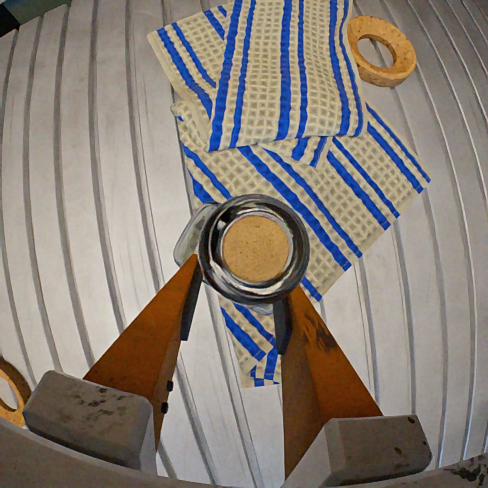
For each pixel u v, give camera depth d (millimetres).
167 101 302
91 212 295
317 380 56
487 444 282
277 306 95
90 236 293
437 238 299
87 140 299
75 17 309
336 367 60
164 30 305
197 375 287
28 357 294
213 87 285
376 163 299
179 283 85
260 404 286
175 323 67
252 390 287
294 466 51
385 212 297
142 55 306
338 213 295
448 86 318
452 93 315
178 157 299
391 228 310
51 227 293
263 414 286
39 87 303
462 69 313
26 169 304
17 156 297
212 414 285
